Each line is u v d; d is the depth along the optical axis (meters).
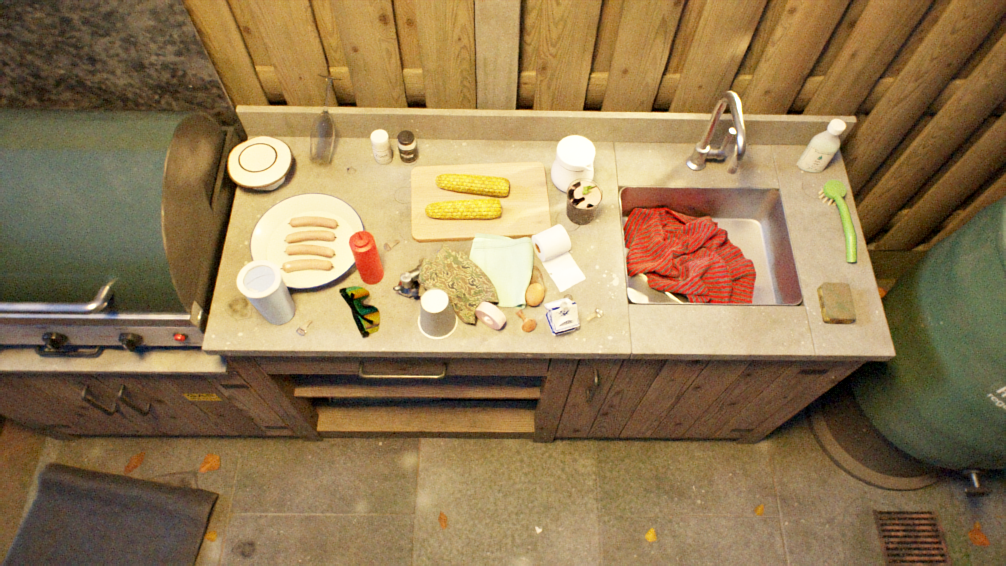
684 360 1.694
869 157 2.047
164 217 1.404
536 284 1.621
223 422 2.181
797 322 1.634
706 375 1.790
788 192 1.805
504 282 1.651
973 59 1.743
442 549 2.246
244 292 1.445
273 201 1.749
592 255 1.702
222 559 2.217
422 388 2.057
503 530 2.278
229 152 1.743
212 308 1.610
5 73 1.640
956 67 1.724
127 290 1.457
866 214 2.322
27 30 1.524
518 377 2.081
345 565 2.218
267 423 2.185
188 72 1.638
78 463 2.340
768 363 1.713
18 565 2.166
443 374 1.688
